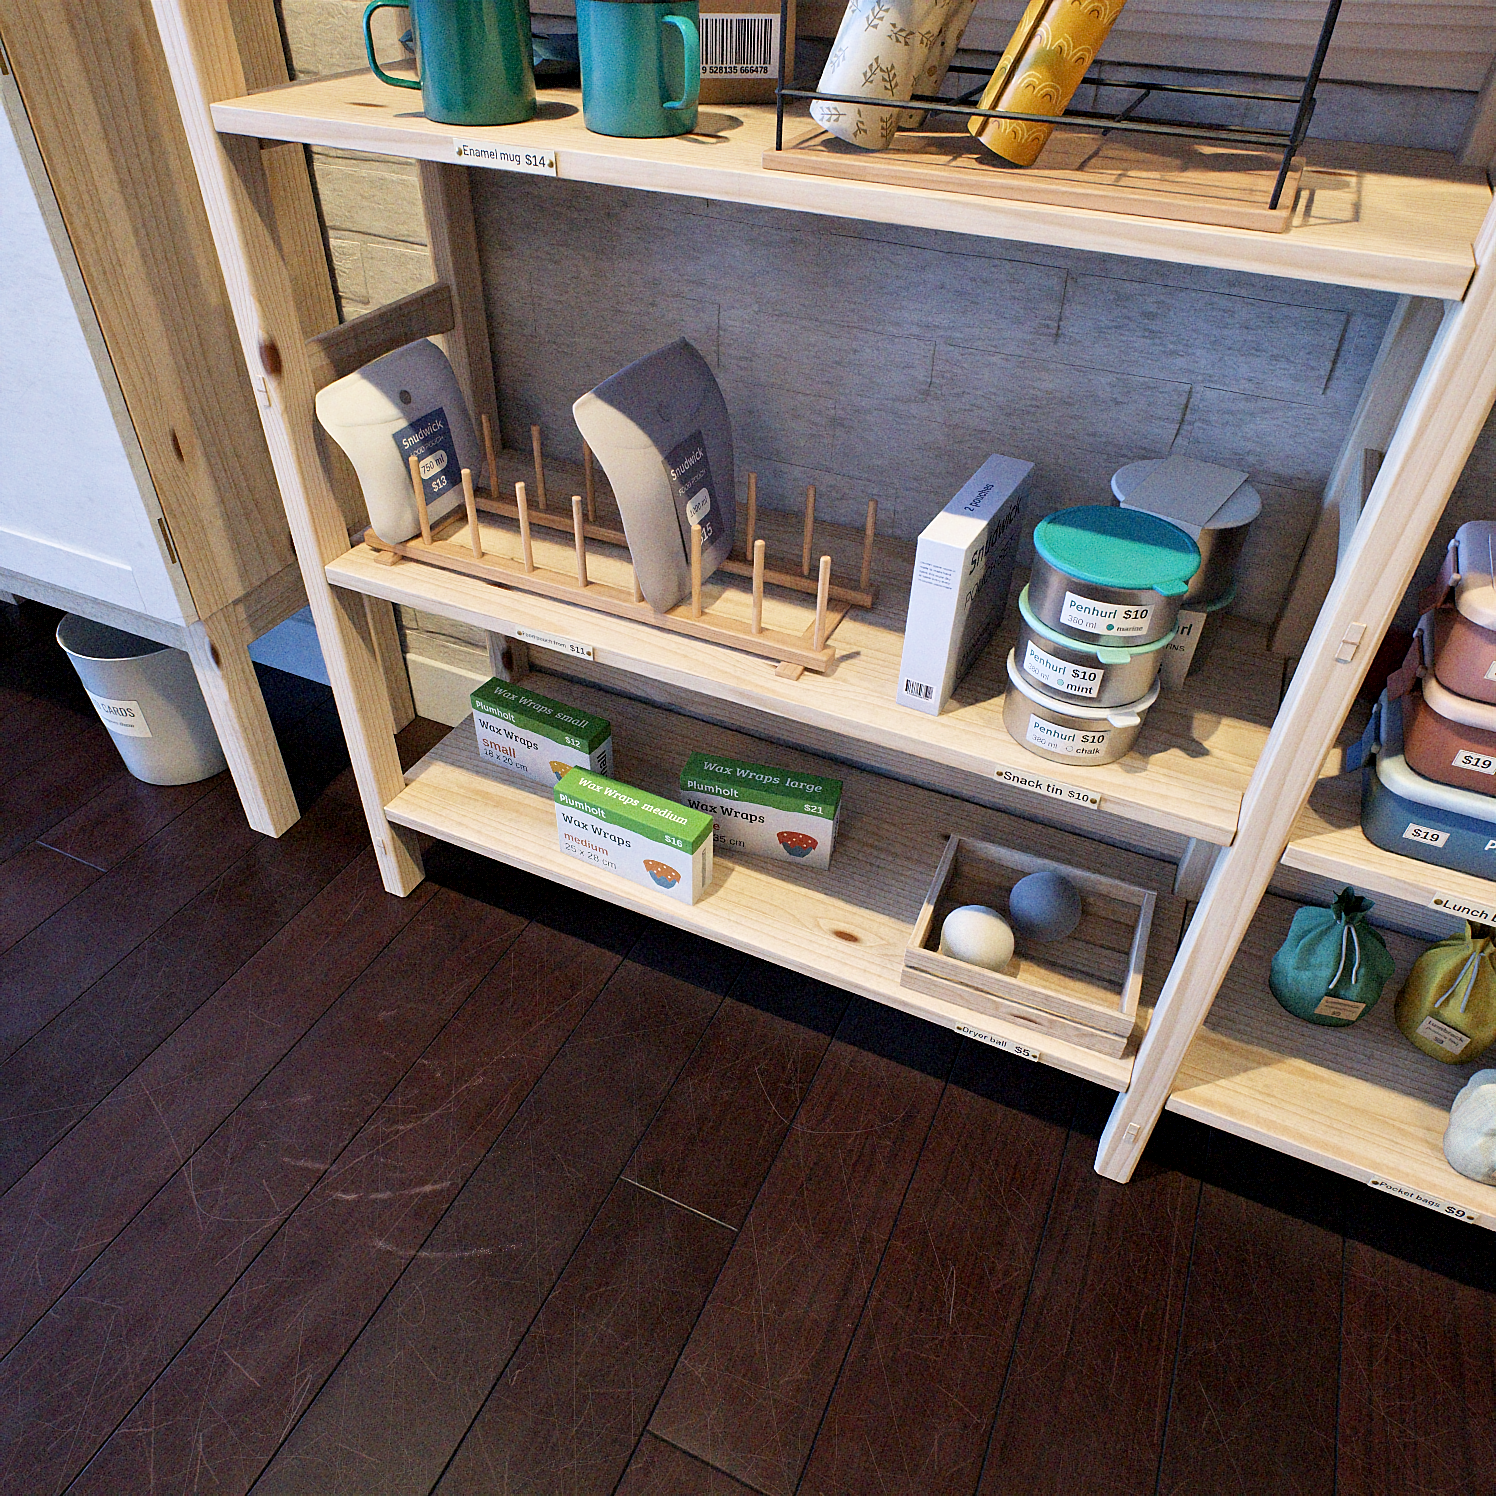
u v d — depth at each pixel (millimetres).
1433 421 582
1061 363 947
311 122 766
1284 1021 1026
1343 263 559
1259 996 1048
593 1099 1120
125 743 1429
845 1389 914
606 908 1320
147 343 1033
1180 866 1148
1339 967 971
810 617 982
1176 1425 897
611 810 1097
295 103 799
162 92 977
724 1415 897
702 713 1354
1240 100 790
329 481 1011
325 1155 1067
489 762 1292
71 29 892
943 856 1104
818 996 1225
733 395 1097
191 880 1343
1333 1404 912
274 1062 1146
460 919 1303
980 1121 1109
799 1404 904
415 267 1169
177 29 768
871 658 934
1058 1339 948
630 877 1145
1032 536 1048
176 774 1460
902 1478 865
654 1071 1147
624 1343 938
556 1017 1197
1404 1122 947
